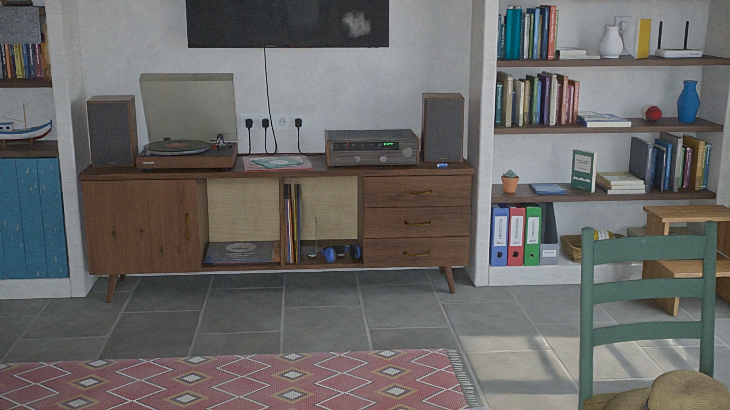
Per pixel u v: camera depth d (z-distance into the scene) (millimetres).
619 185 4224
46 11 3771
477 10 4061
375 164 3953
